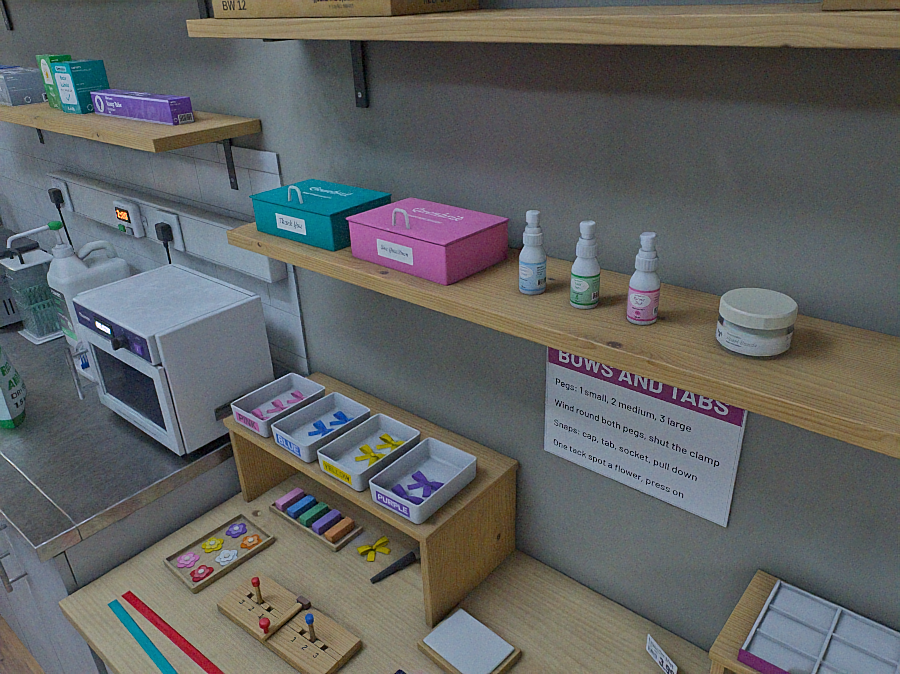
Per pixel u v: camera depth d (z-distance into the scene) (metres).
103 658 1.129
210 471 1.406
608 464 1.066
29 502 1.278
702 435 0.938
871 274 0.737
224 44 1.312
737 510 0.952
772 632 0.863
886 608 0.864
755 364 0.698
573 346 0.776
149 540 1.340
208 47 1.348
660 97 0.813
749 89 0.748
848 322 0.769
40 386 1.665
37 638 1.729
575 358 1.032
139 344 1.273
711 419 0.920
